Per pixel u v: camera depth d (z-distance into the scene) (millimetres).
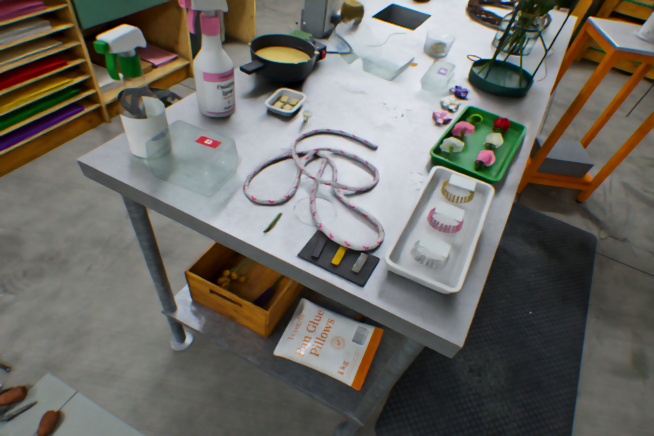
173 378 1373
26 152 1929
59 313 1475
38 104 1886
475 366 1531
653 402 1536
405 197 808
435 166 889
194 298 1276
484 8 1640
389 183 831
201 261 1220
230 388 1374
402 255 702
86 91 2053
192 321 1246
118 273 1615
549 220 2144
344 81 1092
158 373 1377
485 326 1655
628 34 1715
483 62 1237
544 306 1761
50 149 2032
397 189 822
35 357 1362
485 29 1484
